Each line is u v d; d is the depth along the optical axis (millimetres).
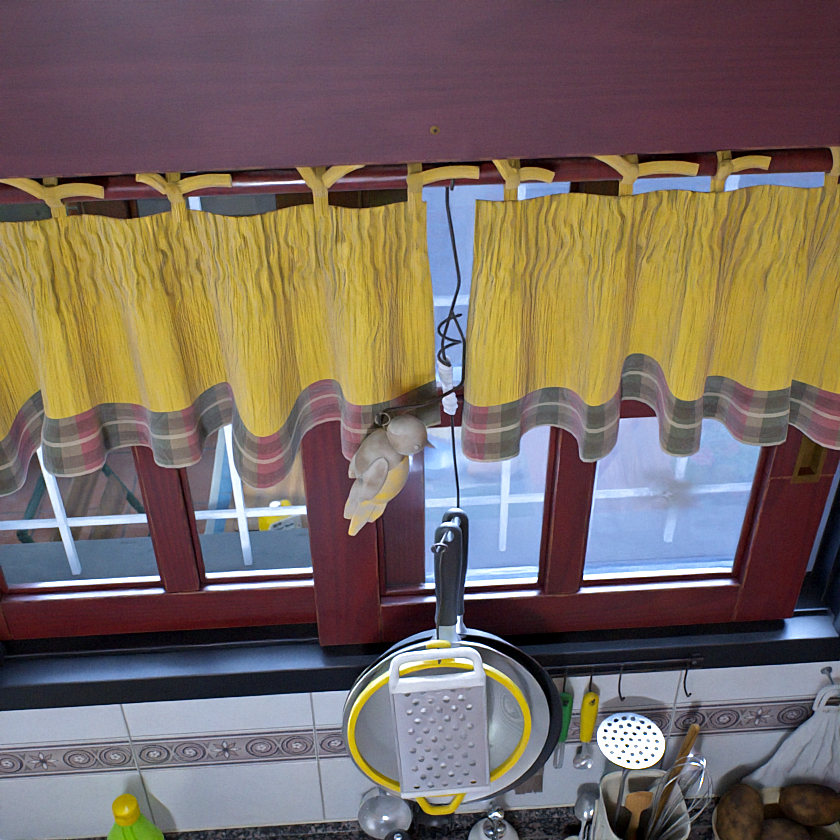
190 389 932
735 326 951
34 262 841
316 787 1511
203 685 1343
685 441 954
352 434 930
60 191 798
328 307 913
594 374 920
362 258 859
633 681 1412
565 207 856
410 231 861
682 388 930
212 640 1377
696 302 890
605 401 937
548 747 1256
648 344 948
